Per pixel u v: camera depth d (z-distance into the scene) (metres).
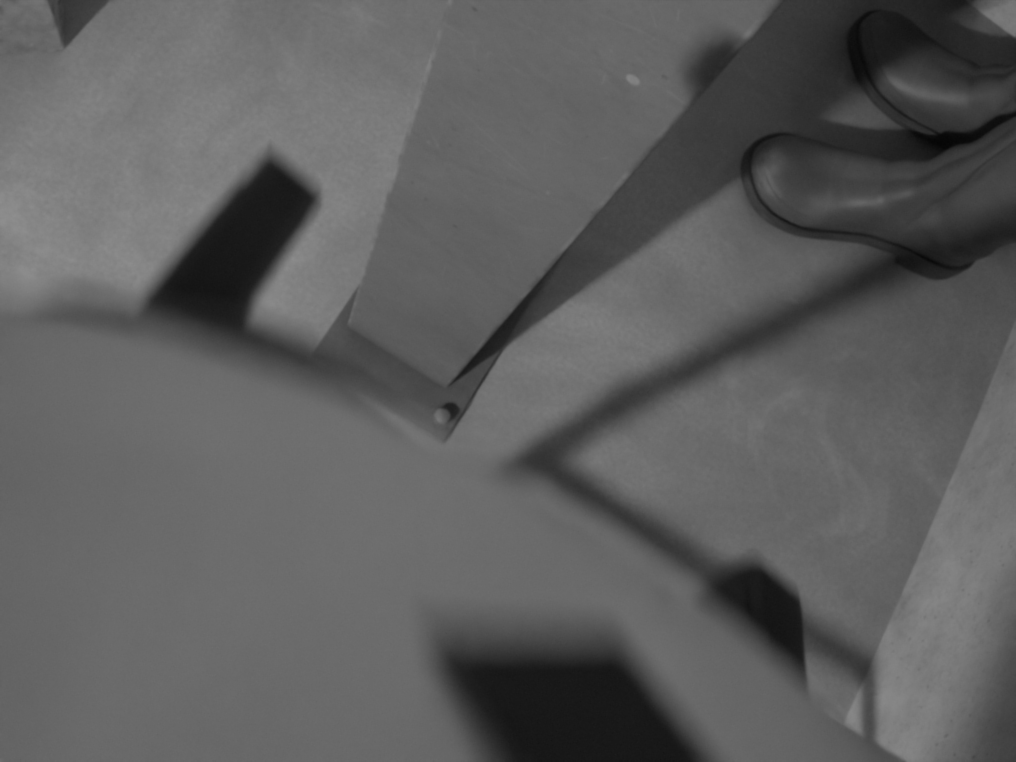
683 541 1.041
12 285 0.935
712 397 1.081
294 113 1.035
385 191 1.041
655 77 0.420
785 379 1.106
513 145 0.529
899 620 1.061
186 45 1.022
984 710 0.855
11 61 0.976
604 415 1.048
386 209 0.691
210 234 0.051
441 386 1.004
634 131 0.462
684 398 1.073
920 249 1.130
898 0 1.255
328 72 1.053
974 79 1.140
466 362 0.896
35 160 0.963
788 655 0.067
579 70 0.443
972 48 1.268
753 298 1.116
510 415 1.025
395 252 0.752
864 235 1.139
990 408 1.138
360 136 1.047
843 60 1.213
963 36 1.269
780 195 1.103
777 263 1.133
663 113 0.439
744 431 1.082
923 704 0.939
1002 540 0.976
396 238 0.727
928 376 1.151
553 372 1.045
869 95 1.203
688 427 1.067
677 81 0.415
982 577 0.971
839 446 1.105
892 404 1.132
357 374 0.991
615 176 0.504
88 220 0.964
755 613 0.069
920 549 1.104
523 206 0.583
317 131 1.037
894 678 1.007
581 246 1.080
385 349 0.993
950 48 1.259
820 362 1.120
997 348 1.182
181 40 1.022
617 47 0.416
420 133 0.570
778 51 1.192
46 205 0.957
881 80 1.184
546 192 0.555
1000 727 0.824
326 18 1.065
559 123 0.488
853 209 1.098
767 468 1.079
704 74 0.402
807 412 1.104
